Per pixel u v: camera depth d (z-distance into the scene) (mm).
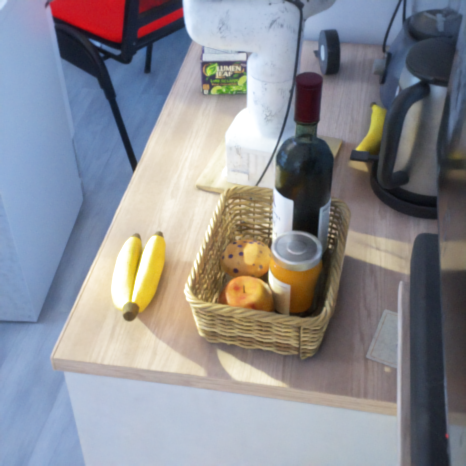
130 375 991
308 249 976
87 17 2638
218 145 1339
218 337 990
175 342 1008
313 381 960
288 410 983
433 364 762
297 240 989
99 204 2672
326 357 987
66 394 2078
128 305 973
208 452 1077
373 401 941
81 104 3150
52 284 2385
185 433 1056
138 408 1036
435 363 763
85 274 2415
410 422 766
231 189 1105
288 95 1166
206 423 1032
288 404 975
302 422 994
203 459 1090
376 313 1043
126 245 1102
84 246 2512
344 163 1296
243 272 1021
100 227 2581
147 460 1116
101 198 2696
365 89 1470
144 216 1199
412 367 791
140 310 1008
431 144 1118
